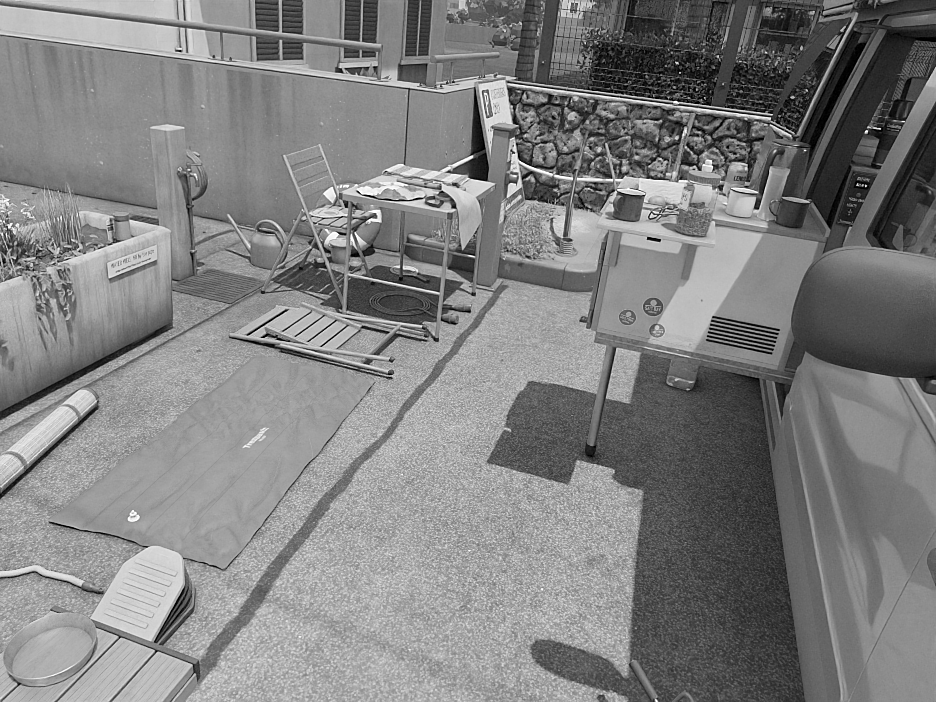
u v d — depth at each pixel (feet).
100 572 6.661
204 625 6.226
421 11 42.410
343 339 11.645
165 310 11.165
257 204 16.634
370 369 10.678
